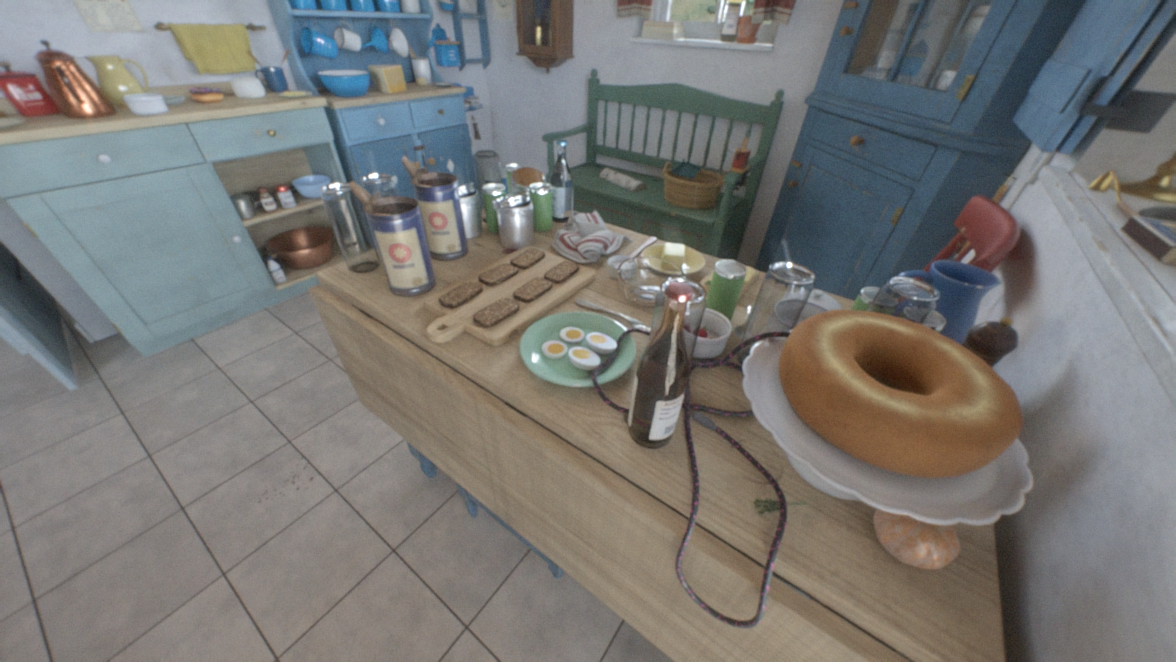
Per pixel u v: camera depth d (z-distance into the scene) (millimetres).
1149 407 381
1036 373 581
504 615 1008
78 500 1205
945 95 1184
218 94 1639
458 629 982
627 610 673
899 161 1340
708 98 2023
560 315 723
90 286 1456
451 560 1105
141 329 1613
